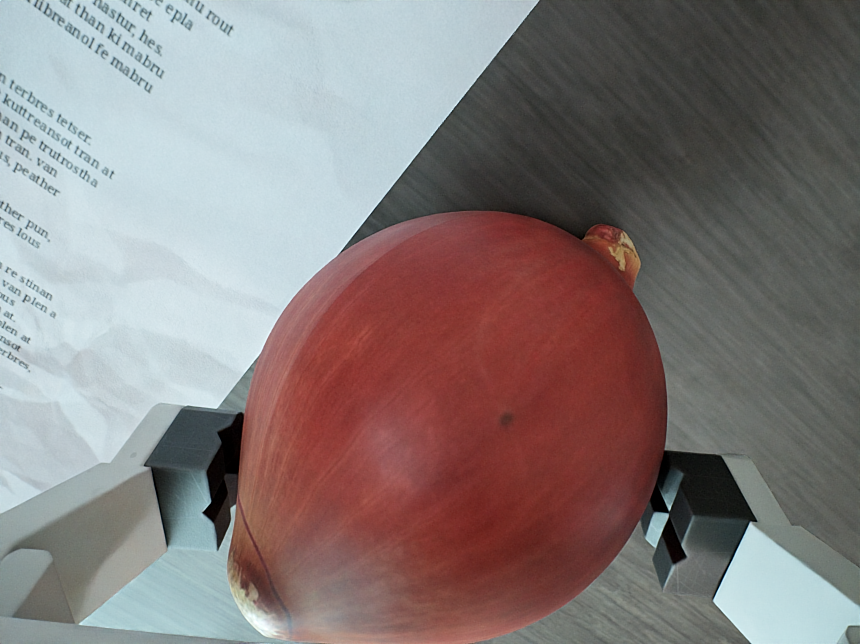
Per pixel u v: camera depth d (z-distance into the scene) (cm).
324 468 7.8
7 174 13.2
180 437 9.5
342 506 7.7
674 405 14.9
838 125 11.8
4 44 11.9
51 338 15.0
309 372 8.1
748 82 11.5
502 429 7.4
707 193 12.5
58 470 17.0
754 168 12.2
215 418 9.9
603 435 7.9
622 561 17.4
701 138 12.0
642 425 8.5
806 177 12.2
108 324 14.8
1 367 15.5
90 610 8.7
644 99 11.8
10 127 12.7
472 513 7.4
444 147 12.4
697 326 13.9
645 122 11.9
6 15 11.7
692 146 12.1
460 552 7.6
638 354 8.8
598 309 8.6
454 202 12.9
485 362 7.6
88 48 11.9
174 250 13.8
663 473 10.1
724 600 9.4
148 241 13.7
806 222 12.7
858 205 12.4
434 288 8.1
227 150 12.7
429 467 7.4
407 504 7.5
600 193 12.6
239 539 8.8
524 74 11.7
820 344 13.9
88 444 16.5
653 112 11.9
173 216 13.4
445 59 11.6
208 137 12.6
